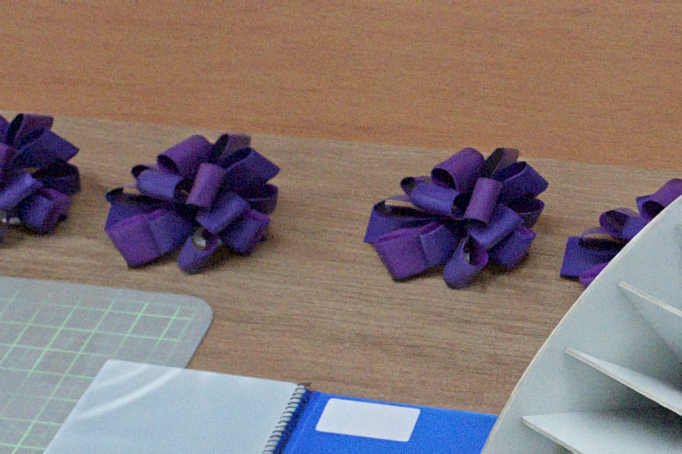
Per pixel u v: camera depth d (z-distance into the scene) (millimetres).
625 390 950
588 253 1172
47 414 1069
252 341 1128
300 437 1050
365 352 1119
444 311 1153
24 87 1334
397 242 1156
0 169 1156
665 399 838
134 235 1173
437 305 1158
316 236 1222
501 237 1136
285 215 1243
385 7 1200
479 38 1210
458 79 1247
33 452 1041
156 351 1117
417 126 1295
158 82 1304
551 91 1241
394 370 1104
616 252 1144
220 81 1291
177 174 1172
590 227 1229
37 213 1197
